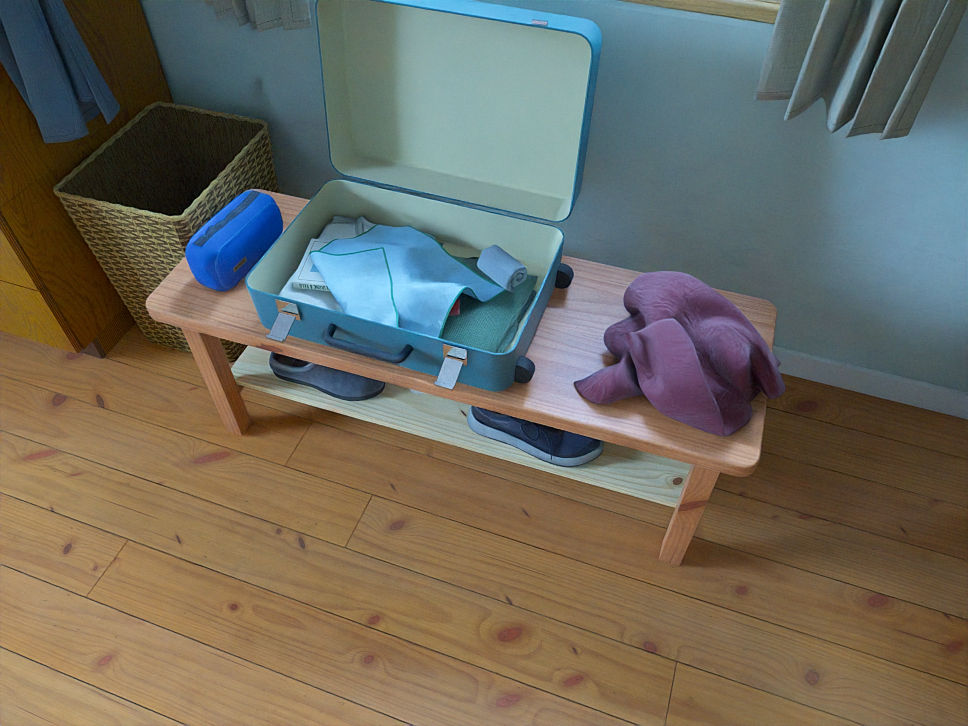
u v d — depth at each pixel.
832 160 1.508
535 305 1.329
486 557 1.605
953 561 1.601
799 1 1.226
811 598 1.547
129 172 1.833
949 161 1.432
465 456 1.775
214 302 1.488
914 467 1.757
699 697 1.418
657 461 1.579
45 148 1.640
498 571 1.584
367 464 1.760
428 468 1.753
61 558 1.602
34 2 1.369
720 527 1.653
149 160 1.891
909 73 1.211
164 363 1.965
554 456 1.556
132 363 1.965
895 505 1.690
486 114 1.470
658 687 1.430
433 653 1.471
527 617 1.519
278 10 1.517
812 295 1.758
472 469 1.753
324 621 1.513
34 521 1.660
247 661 1.460
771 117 1.488
